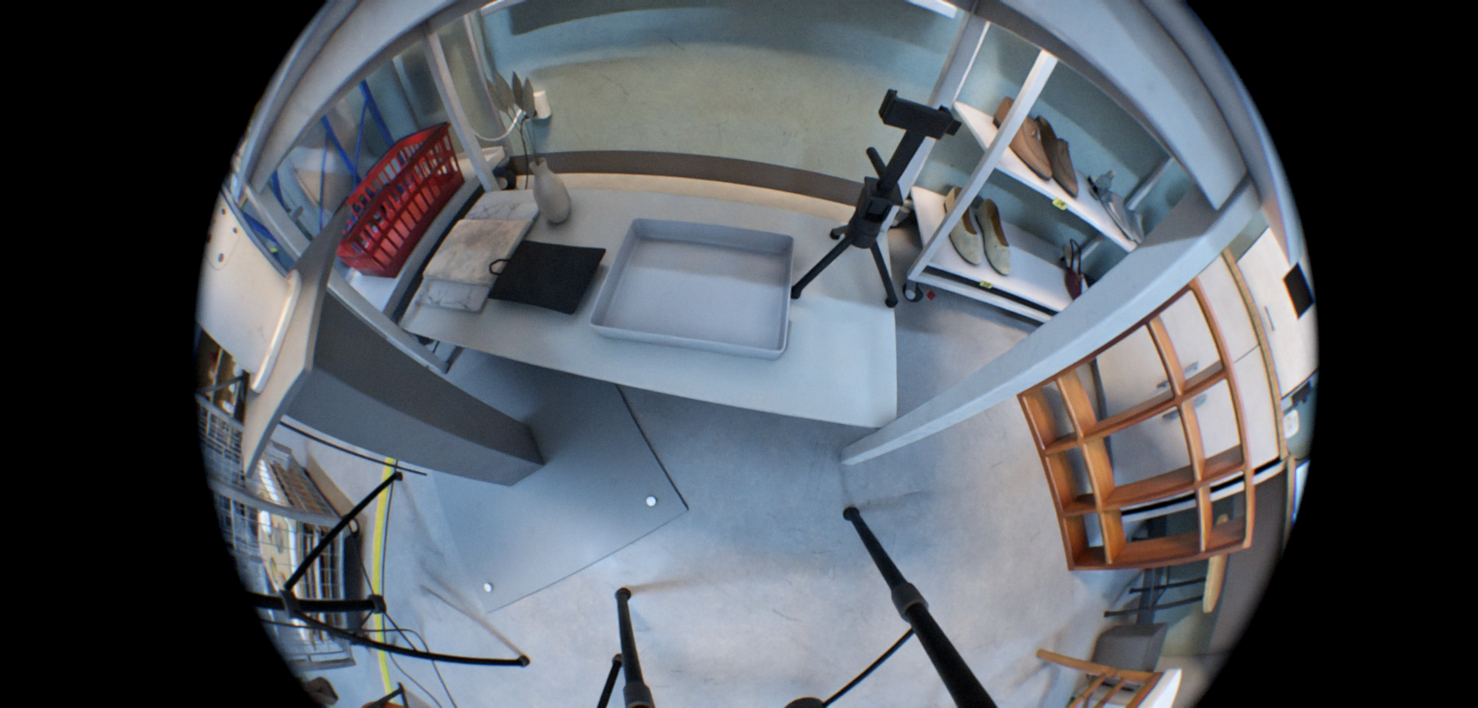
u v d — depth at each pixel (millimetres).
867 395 521
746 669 475
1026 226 860
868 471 664
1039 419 721
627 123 803
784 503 625
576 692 401
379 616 321
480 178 623
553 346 507
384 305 538
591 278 536
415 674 278
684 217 645
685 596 533
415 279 758
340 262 766
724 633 507
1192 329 382
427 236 603
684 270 584
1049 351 191
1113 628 427
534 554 514
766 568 570
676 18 509
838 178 909
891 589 290
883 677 470
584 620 483
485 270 533
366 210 387
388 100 483
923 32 454
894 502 639
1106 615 462
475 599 448
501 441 467
